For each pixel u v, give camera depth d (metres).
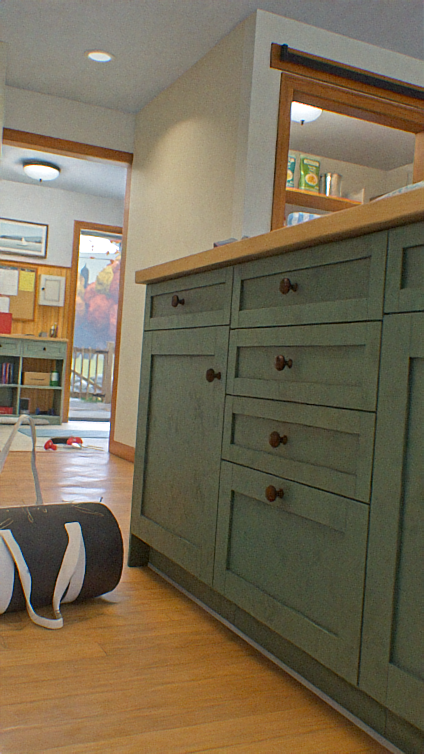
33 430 1.861
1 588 1.676
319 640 1.313
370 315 1.236
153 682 1.424
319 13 3.543
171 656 1.560
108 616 1.784
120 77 4.486
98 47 4.085
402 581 1.137
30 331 7.377
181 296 2.007
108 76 4.483
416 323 1.131
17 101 4.775
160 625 1.745
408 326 1.147
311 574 1.362
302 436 1.417
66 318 7.532
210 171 3.917
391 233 1.198
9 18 3.809
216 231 3.804
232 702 1.360
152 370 2.174
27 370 7.378
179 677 1.455
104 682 1.409
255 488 1.556
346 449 1.287
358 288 1.284
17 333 7.326
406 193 1.125
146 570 2.215
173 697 1.364
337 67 3.688
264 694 1.404
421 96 3.925
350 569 1.244
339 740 1.243
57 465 4.368
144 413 2.192
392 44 3.814
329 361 1.350
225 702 1.358
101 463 4.591
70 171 6.749
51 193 7.438
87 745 1.171
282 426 1.487
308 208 5.764
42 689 1.361
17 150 6.189
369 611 1.192
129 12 3.659
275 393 1.505
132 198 5.076
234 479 1.645
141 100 4.846
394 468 1.157
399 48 3.853
